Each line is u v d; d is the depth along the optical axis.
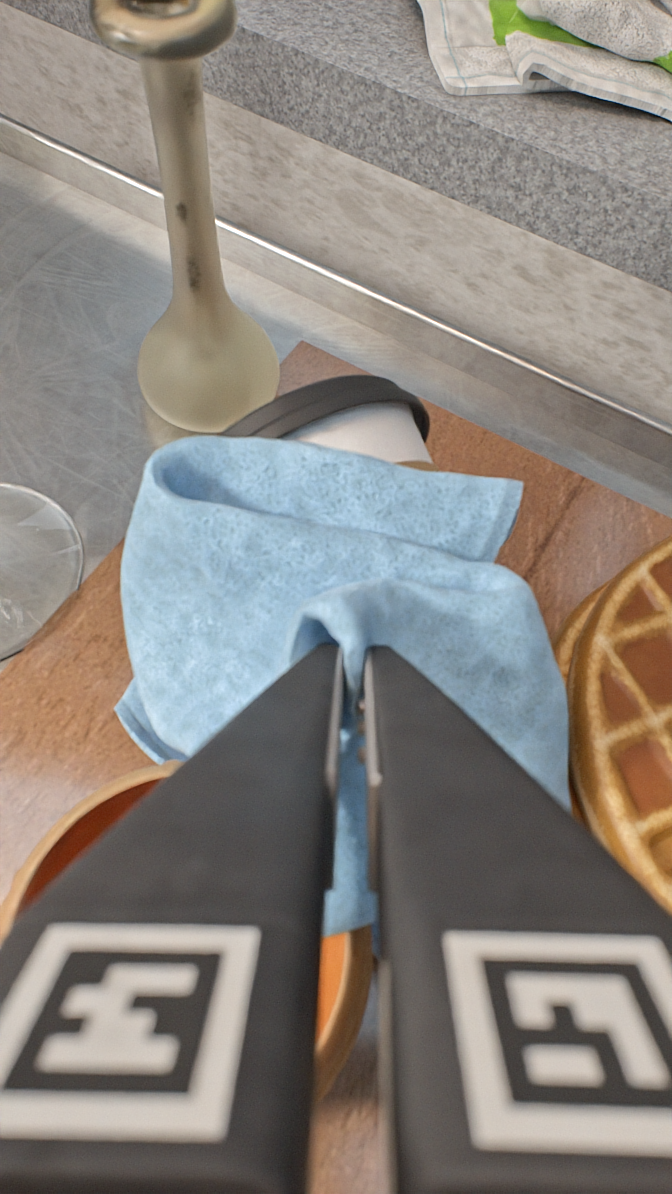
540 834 0.082
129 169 0.500
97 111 0.478
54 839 0.170
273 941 0.065
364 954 0.171
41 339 0.322
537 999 0.058
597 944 0.064
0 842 0.220
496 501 0.187
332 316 0.346
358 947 0.167
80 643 0.253
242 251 0.350
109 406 0.307
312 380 0.323
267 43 0.388
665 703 0.220
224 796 0.090
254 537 0.175
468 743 0.107
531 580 0.283
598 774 0.207
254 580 0.180
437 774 0.096
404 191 0.410
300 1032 0.058
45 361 0.316
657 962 0.062
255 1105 0.050
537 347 0.442
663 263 0.369
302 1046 0.057
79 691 0.245
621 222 0.365
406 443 0.213
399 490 0.185
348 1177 0.189
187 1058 0.053
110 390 0.312
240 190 0.466
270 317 0.342
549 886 0.072
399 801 0.090
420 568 0.180
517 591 0.176
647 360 0.412
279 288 0.353
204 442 0.185
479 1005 0.058
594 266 0.388
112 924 0.066
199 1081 0.051
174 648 0.204
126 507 0.284
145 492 0.179
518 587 0.177
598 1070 0.052
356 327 0.344
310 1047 0.062
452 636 0.170
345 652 0.147
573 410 0.321
